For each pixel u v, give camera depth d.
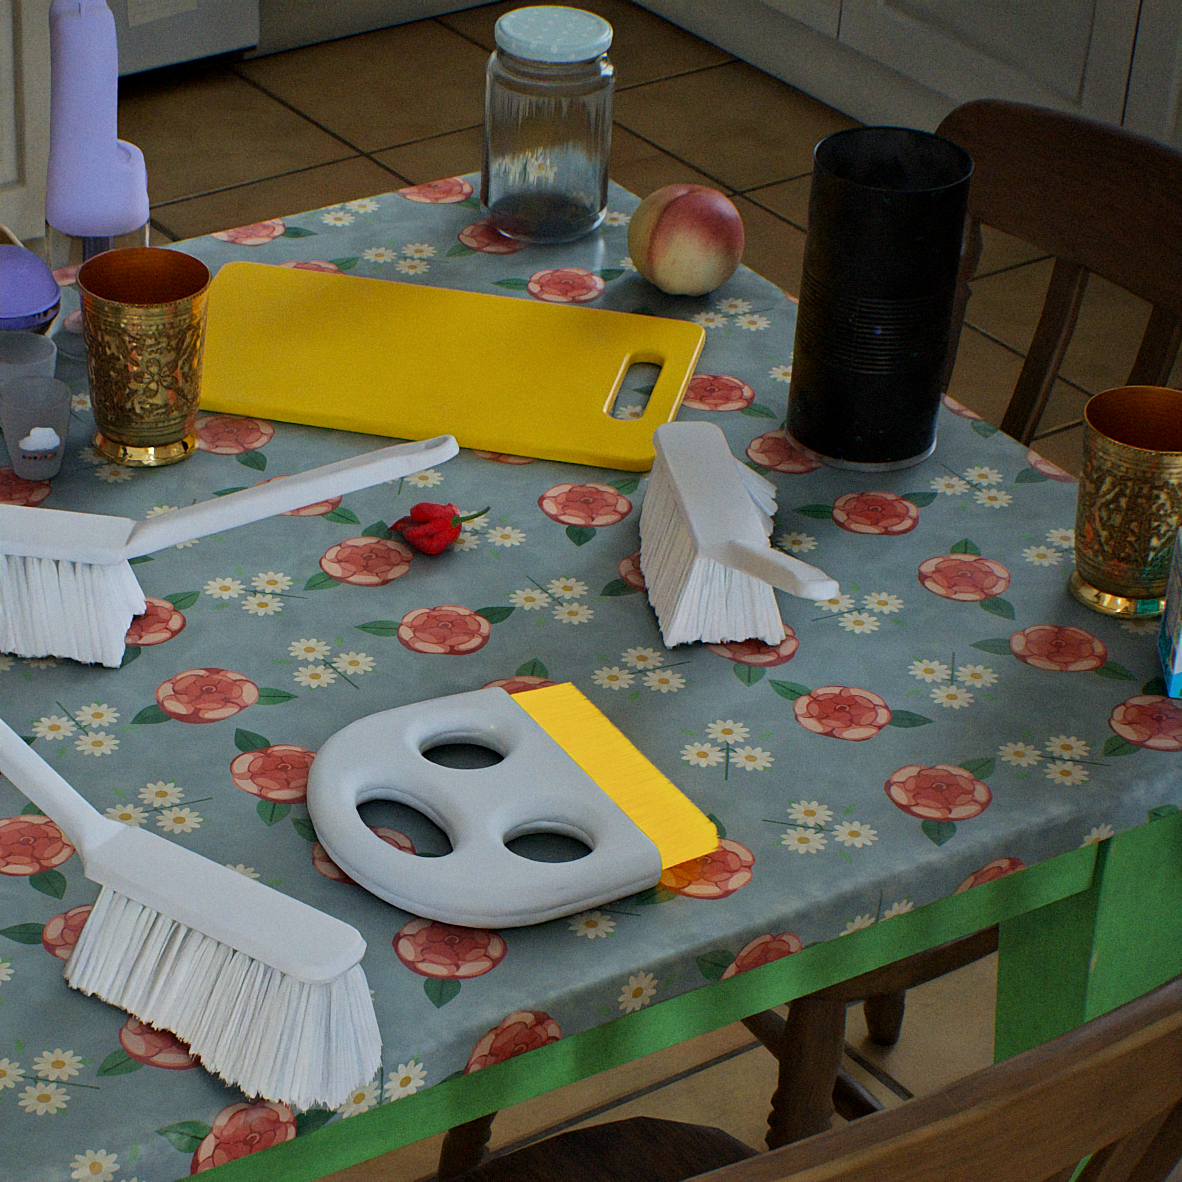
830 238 2.200
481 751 1.987
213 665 2.056
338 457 2.272
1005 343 4.120
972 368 4.062
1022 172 2.541
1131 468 2.065
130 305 2.180
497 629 2.098
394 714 1.971
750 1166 1.537
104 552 2.025
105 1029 1.766
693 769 1.977
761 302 2.478
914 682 2.060
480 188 2.627
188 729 1.998
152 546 2.030
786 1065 2.412
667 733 2.007
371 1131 1.838
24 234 3.991
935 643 2.097
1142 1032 1.613
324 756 1.934
